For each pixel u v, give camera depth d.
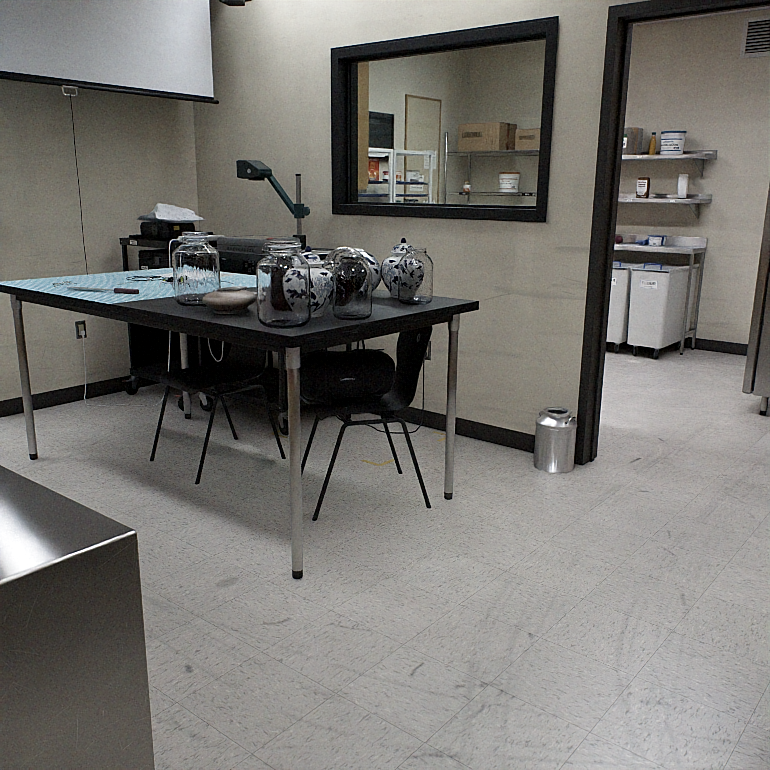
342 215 4.623
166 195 5.248
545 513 3.321
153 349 5.212
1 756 0.916
